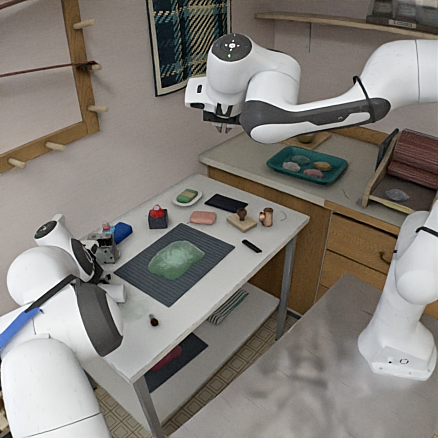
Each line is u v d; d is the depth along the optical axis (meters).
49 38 1.004
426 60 0.503
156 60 1.314
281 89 0.625
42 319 0.458
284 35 1.815
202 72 1.516
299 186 1.451
